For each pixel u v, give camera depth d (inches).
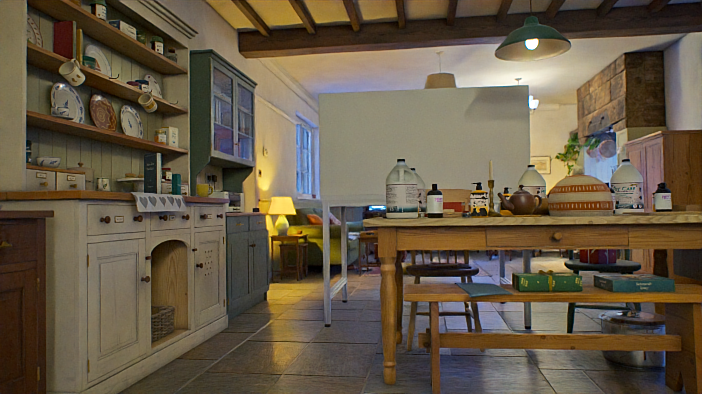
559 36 99.48
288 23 203.02
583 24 192.26
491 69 274.57
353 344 121.84
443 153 137.15
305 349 118.52
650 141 212.64
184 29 140.29
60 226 82.23
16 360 70.63
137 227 98.44
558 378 95.12
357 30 202.96
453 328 136.55
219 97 154.76
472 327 137.34
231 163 170.94
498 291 85.51
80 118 107.56
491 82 302.92
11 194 82.77
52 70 99.71
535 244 90.09
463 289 88.23
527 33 100.32
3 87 84.35
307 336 130.31
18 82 83.96
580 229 89.07
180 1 160.77
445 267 118.57
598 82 284.75
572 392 87.74
